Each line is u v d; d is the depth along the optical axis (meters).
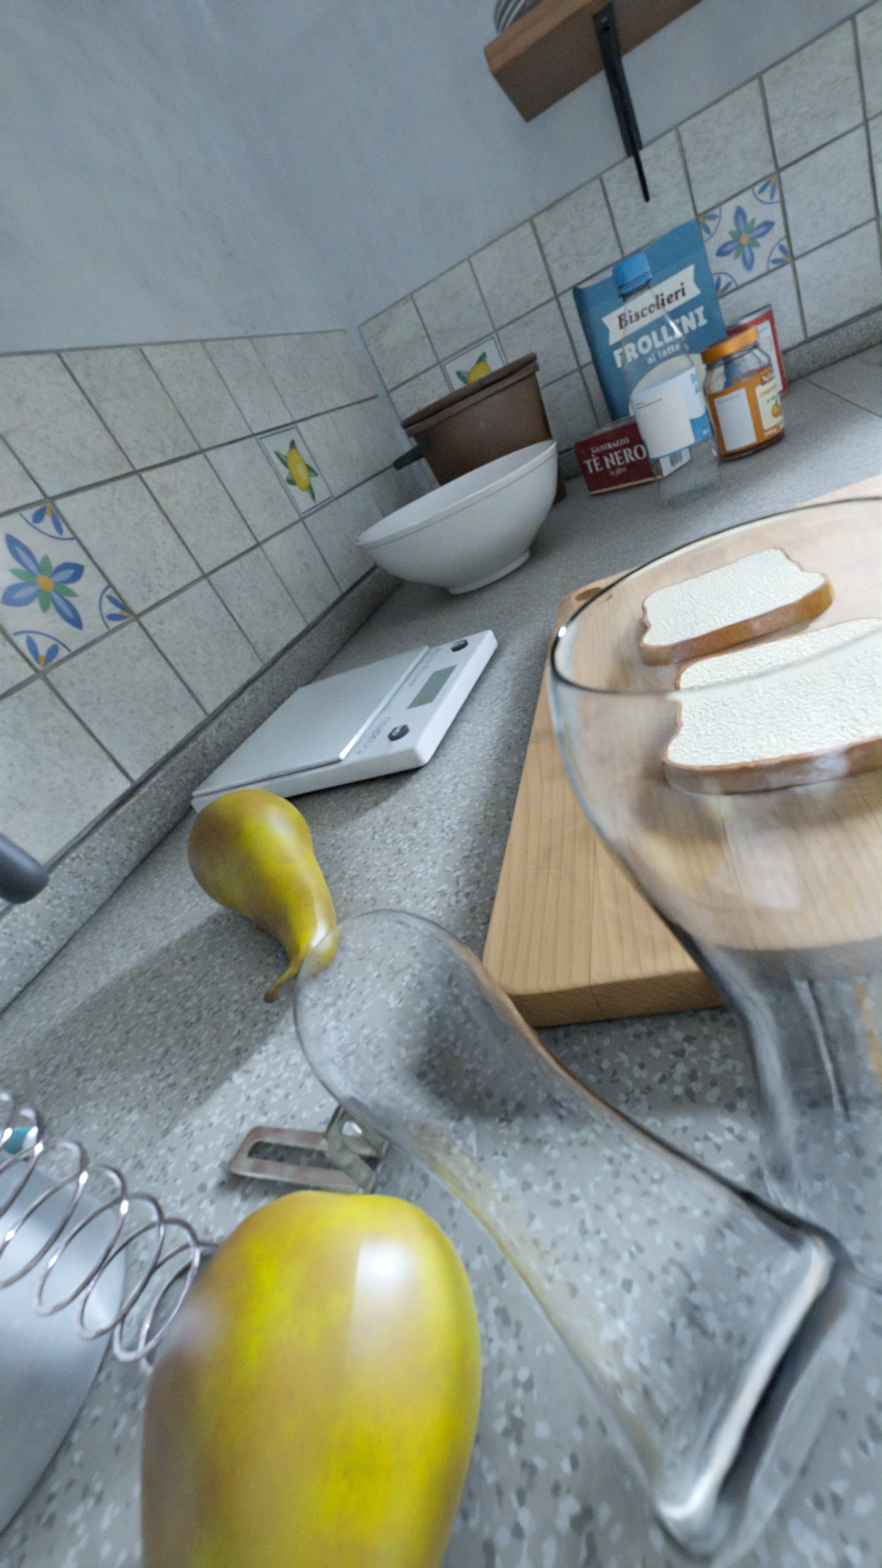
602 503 0.811
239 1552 0.090
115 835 0.457
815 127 0.794
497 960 0.212
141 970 0.344
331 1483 0.095
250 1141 0.214
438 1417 0.106
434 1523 0.102
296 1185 0.196
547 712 0.347
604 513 0.761
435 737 0.405
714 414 0.685
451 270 0.957
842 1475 0.107
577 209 0.886
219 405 0.684
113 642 0.503
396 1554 0.096
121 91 0.677
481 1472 0.126
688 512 0.613
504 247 0.928
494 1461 0.126
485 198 0.908
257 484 0.710
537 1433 0.127
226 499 0.659
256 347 0.771
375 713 0.453
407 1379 0.105
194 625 0.581
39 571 0.462
